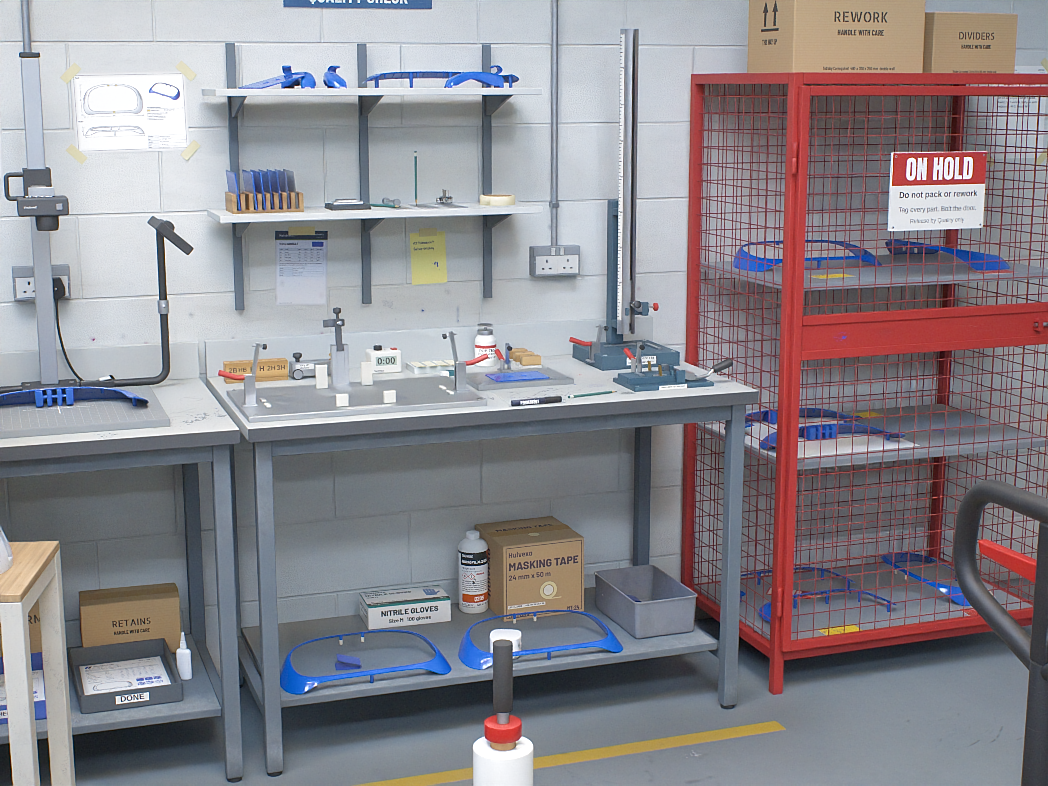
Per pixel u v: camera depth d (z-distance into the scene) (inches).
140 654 161.95
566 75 175.12
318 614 177.44
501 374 163.86
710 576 193.92
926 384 199.29
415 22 168.22
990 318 169.47
